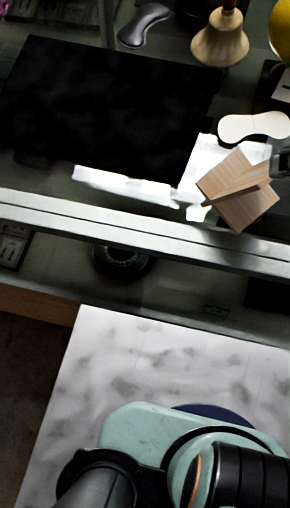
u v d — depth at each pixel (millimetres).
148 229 647
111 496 298
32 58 710
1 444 1525
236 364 641
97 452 447
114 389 649
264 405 625
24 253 1117
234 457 318
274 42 606
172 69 683
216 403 632
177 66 683
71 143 670
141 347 659
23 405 1548
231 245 631
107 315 674
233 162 601
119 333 666
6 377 1575
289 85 658
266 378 633
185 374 644
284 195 860
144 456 448
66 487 441
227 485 303
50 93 692
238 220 613
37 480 630
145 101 674
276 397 626
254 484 303
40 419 1532
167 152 652
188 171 889
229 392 633
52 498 623
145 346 659
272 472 311
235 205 609
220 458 316
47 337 1594
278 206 856
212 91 668
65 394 653
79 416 645
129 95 679
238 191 536
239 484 304
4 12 729
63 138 673
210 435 419
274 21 586
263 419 621
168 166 646
